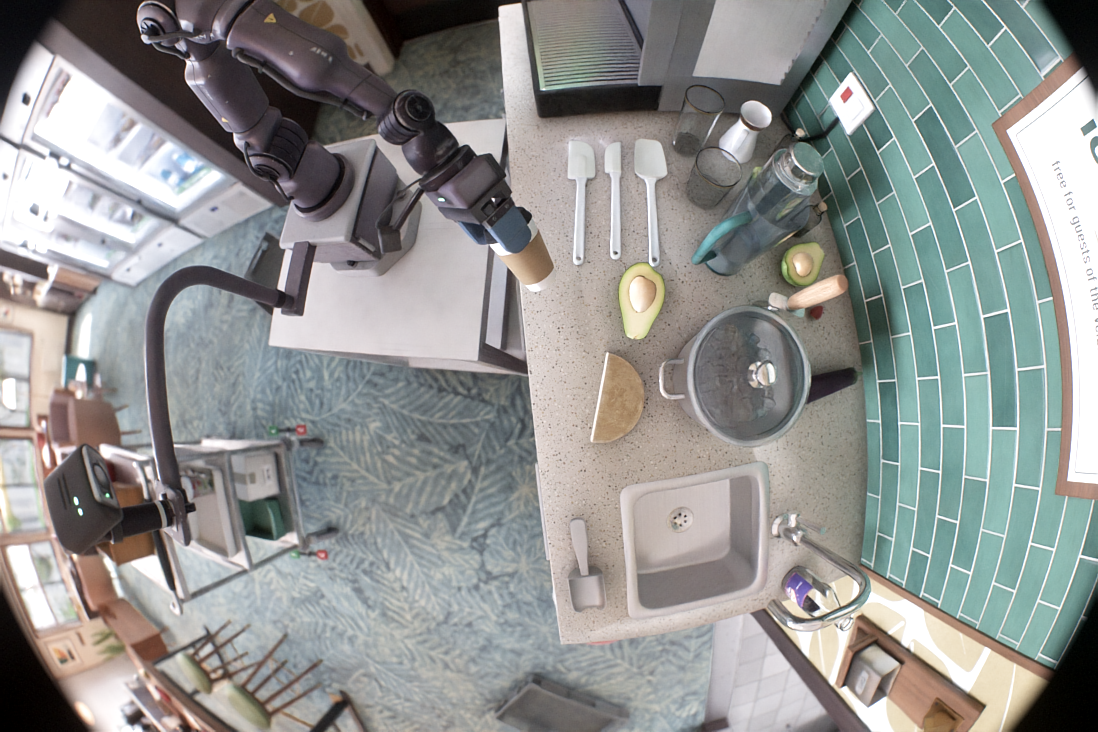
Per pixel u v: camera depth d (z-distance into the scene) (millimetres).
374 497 1462
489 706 1273
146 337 215
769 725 1087
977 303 238
